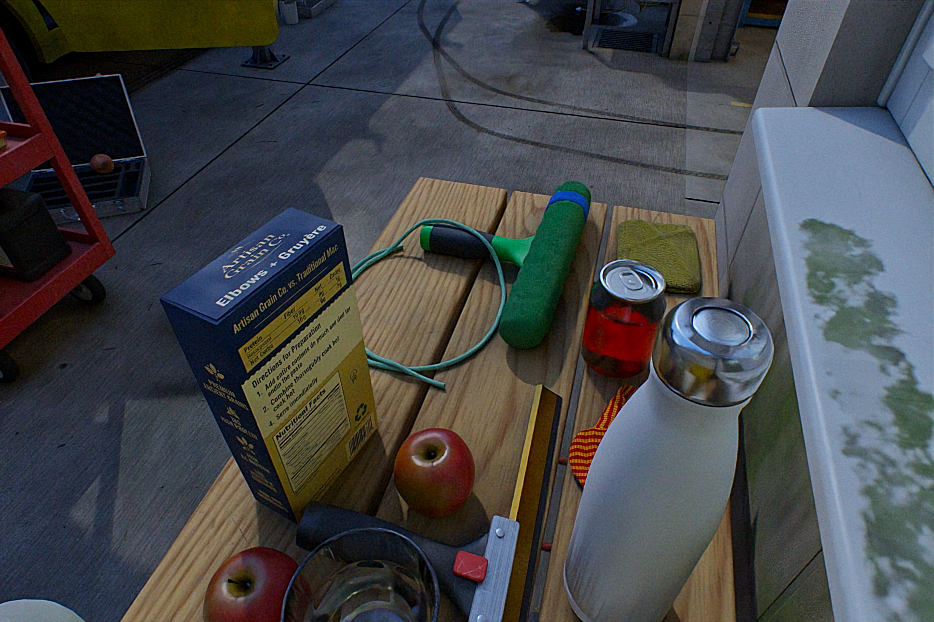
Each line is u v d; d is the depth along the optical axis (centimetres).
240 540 42.9
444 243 66.2
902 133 49.8
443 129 257.0
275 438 37.0
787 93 64.0
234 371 31.9
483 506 44.9
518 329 54.2
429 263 67.1
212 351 31.7
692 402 23.1
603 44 337.2
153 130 256.6
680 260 65.2
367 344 57.6
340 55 324.3
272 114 268.5
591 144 246.4
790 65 64.9
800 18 64.5
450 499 41.1
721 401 22.5
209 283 31.9
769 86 73.0
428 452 42.4
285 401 36.5
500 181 224.2
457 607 39.5
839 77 53.7
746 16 354.3
